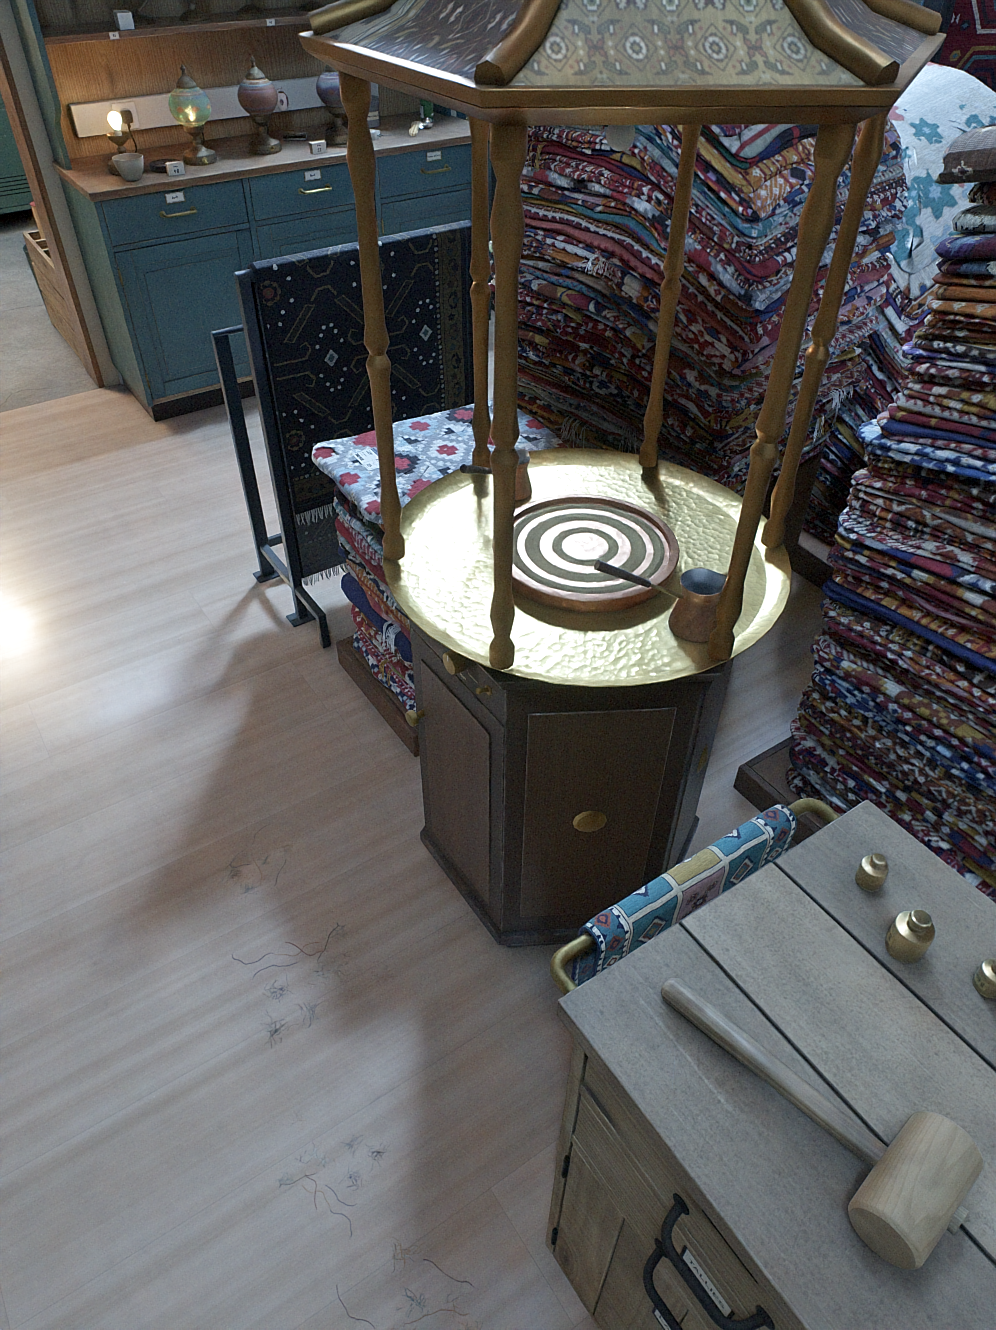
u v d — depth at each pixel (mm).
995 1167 780
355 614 2361
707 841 2092
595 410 2394
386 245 2147
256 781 2218
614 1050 856
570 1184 1161
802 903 976
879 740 1803
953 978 911
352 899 1972
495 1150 1593
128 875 2014
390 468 1365
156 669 2516
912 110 2495
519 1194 1541
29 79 3087
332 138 3421
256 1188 1545
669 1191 875
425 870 2029
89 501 3154
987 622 1468
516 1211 1522
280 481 2363
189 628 2647
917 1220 694
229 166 3196
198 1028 1755
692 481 1677
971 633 1539
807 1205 758
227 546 2956
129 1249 1475
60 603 2731
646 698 1380
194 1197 1534
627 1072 841
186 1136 1607
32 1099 1652
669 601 1425
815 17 821
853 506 1632
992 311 1287
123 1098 1655
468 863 1798
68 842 2079
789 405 2248
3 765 2251
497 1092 1668
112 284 3212
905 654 1647
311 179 3342
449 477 1670
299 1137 1607
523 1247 1482
